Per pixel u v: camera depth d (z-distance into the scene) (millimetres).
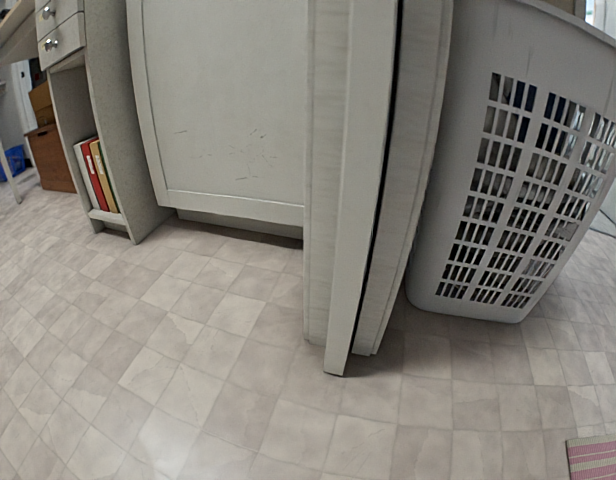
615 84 187
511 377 424
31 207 1017
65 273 631
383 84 186
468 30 249
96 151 608
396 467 321
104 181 668
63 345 442
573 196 328
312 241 368
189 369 453
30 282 583
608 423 275
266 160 596
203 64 488
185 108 561
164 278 644
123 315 537
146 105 570
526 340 490
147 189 755
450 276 497
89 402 358
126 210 686
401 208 306
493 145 357
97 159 624
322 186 318
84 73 570
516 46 231
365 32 165
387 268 361
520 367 438
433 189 433
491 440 331
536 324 523
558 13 167
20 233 809
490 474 283
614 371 365
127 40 496
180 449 330
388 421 386
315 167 306
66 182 1079
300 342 517
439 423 374
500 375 432
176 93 542
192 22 430
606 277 644
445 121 356
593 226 957
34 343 425
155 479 281
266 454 342
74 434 299
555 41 201
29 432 264
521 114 285
